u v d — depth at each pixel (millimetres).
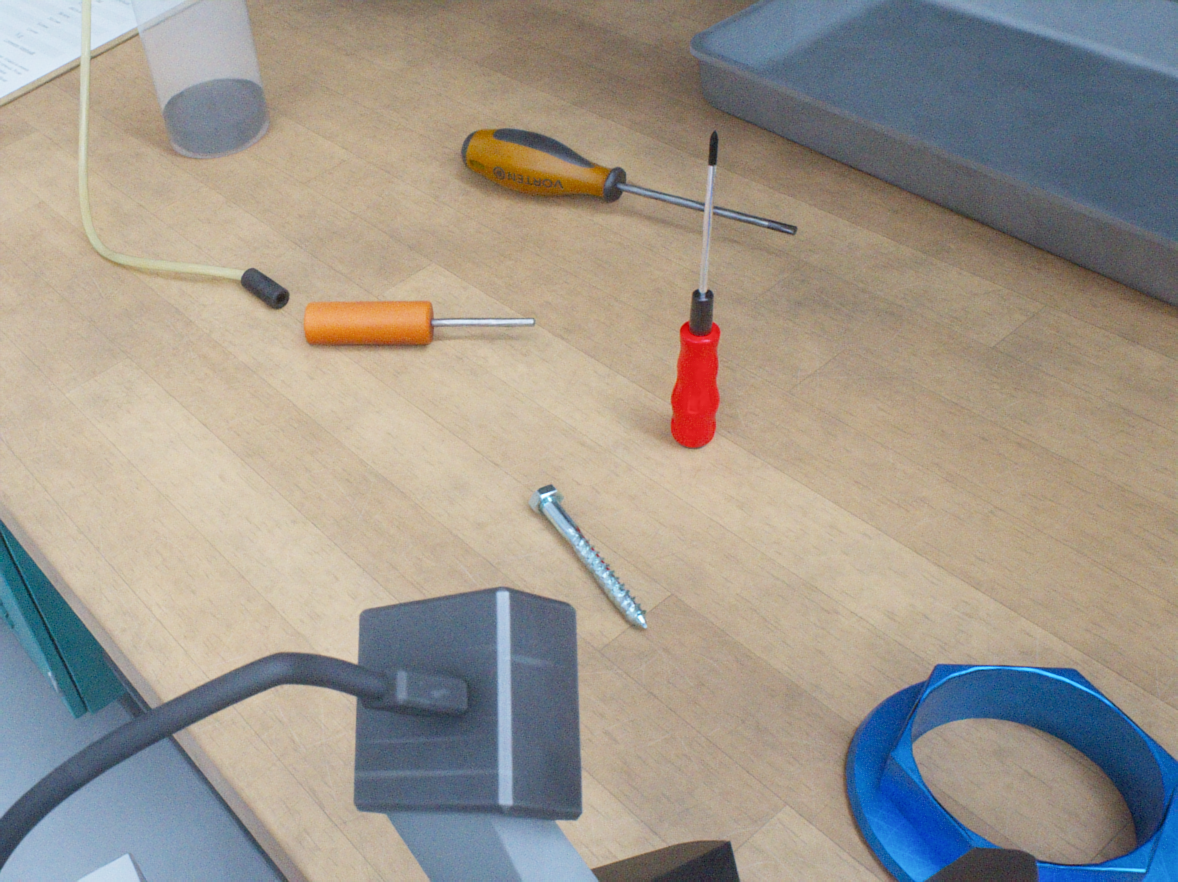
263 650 503
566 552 510
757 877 401
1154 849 357
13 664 1661
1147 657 431
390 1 903
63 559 560
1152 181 605
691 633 472
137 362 653
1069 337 545
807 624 465
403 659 254
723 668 458
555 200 689
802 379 556
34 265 737
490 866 237
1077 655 436
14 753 1557
